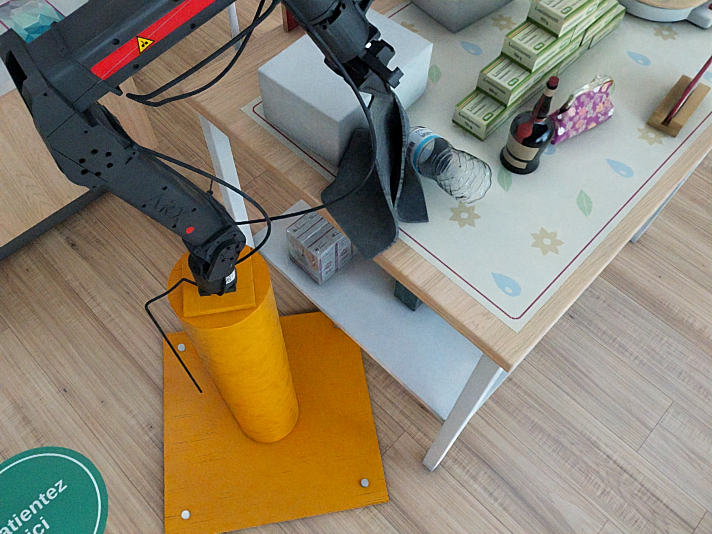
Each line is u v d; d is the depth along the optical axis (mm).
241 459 1415
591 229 843
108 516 1357
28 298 1634
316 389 1507
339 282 1363
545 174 892
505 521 1369
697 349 1598
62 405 1485
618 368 1566
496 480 1415
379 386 1527
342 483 1392
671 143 929
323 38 600
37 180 1571
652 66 1019
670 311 1655
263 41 1031
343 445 1437
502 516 1374
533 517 1375
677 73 1011
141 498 1378
